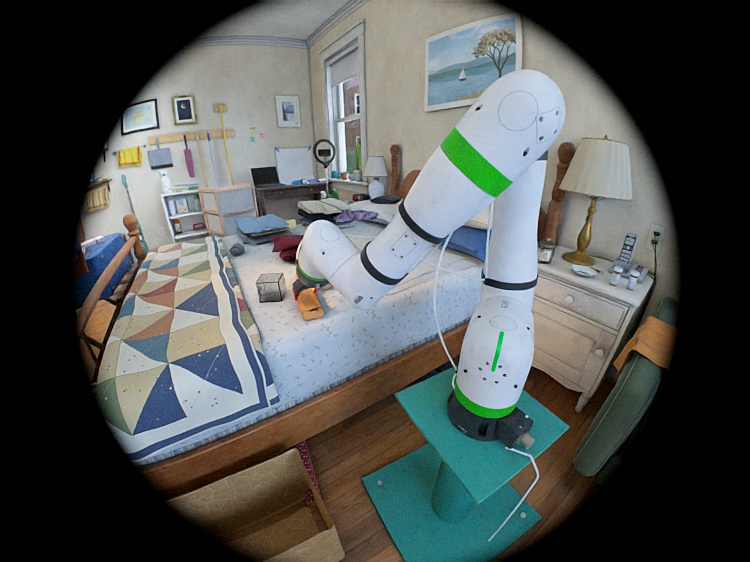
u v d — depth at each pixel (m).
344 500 0.844
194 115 2.712
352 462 0.972
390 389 0.999
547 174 1.324
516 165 0.345
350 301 0.590
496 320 0.494
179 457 0.615
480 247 1.173
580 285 0.987
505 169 0.348
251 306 0.883
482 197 0.382
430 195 0.403
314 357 0.772
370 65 2.238
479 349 0.467
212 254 1.306
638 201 1.000
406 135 2.127
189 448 0.644
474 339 0.483
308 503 0.802
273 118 3.222
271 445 0.766
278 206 3.681
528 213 0.517
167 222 2.980
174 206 2.934
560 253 1.239
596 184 0.910
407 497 0.841
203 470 0.658
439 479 0.722
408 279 1.038
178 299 0.886
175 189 2.907
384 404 1.220
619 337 0.896
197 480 0.656
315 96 3.273
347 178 3.126
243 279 1.076
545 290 1.114
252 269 1.165
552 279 1.080
